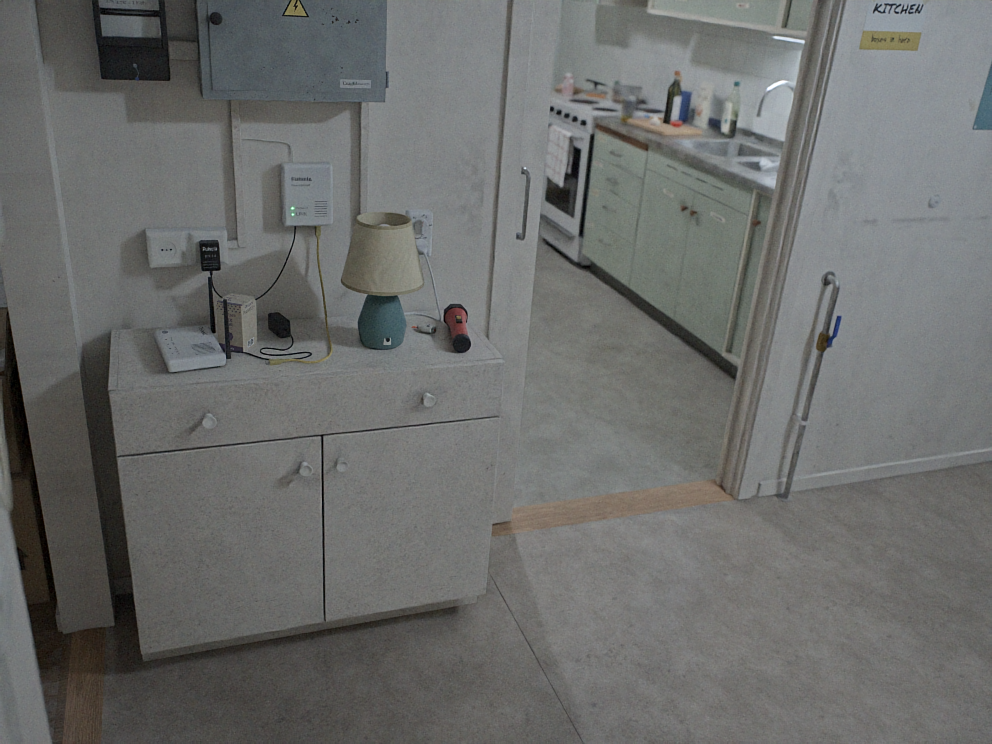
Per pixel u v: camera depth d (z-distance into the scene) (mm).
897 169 2761
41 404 2038
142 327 2183
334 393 2025
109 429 2263
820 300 2879
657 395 3842
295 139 2118
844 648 2460
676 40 5188
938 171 2819
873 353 3059
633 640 2431
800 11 3725
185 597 2118
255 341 2118
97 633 2309
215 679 2200
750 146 4421
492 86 2224
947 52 2641
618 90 5380
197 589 2120
